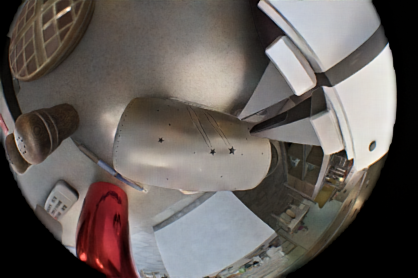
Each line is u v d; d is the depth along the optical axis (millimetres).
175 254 679
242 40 219
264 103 70
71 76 120
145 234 1068
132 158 81
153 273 1042
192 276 377
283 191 2402
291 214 2264
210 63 197
